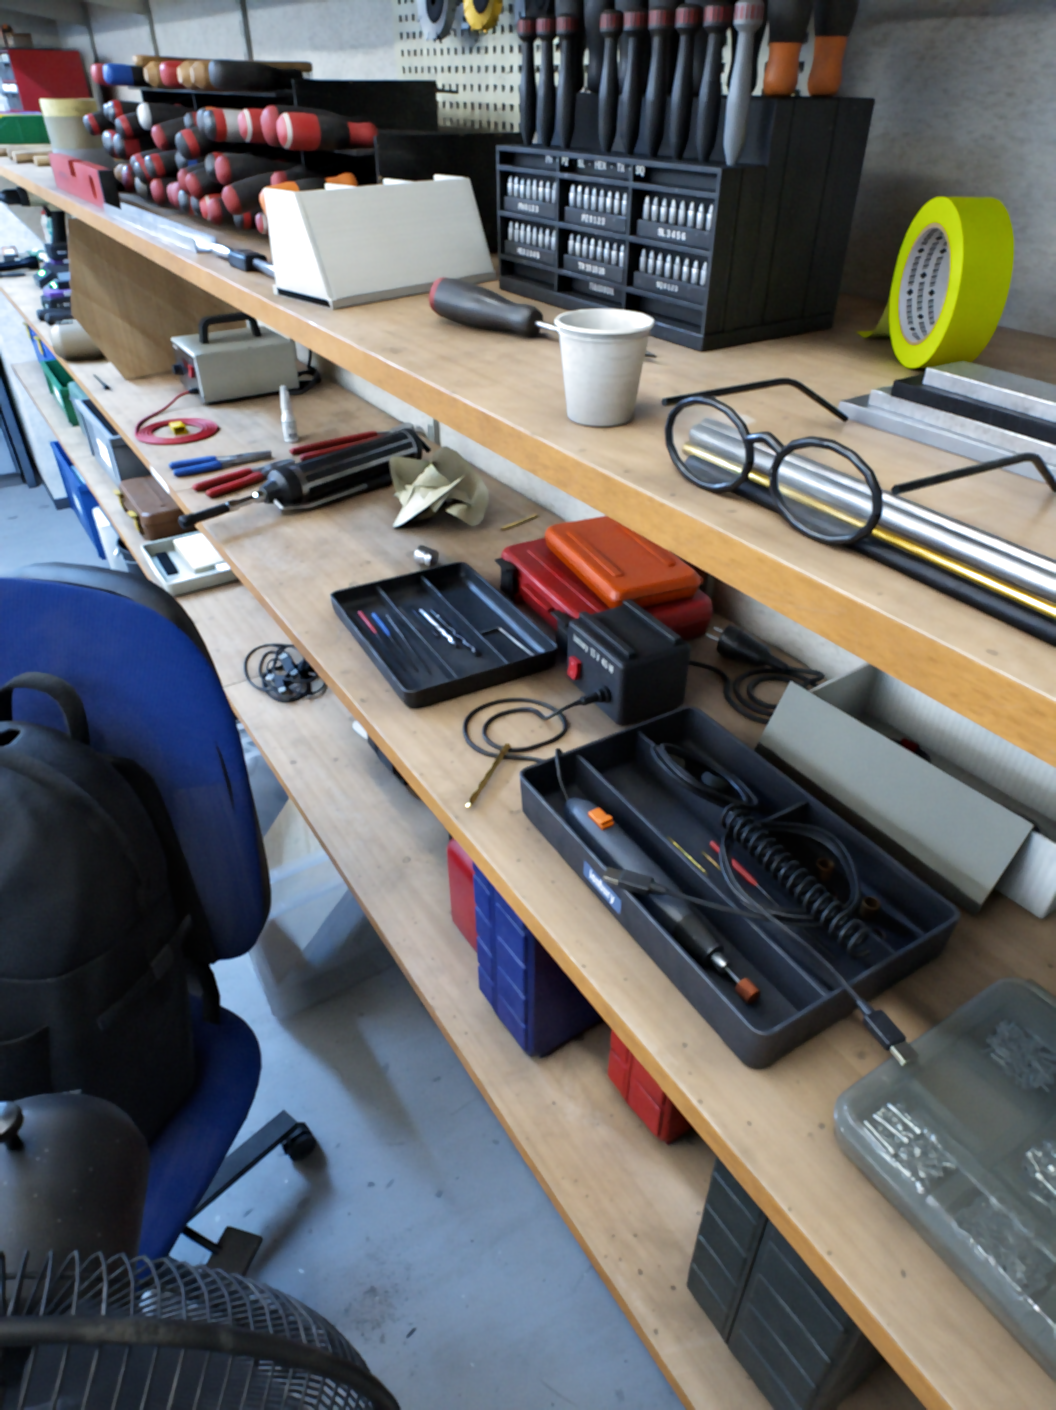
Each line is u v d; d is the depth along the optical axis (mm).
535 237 747
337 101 997
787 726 828
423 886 1222
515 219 776
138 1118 980
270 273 837
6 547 3480
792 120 571
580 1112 956
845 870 674
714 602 1111
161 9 2112
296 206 709
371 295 753
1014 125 657
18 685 934
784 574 354
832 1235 504
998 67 653
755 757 790
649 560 1034
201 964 1090
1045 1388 446
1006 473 435
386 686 956
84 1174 498
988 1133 553
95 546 3445
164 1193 997
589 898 710
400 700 935
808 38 770
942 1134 553
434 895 1209
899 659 320
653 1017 621
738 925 651
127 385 1881
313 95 981
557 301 741
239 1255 1040
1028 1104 569
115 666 953
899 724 882
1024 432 429
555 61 1008
